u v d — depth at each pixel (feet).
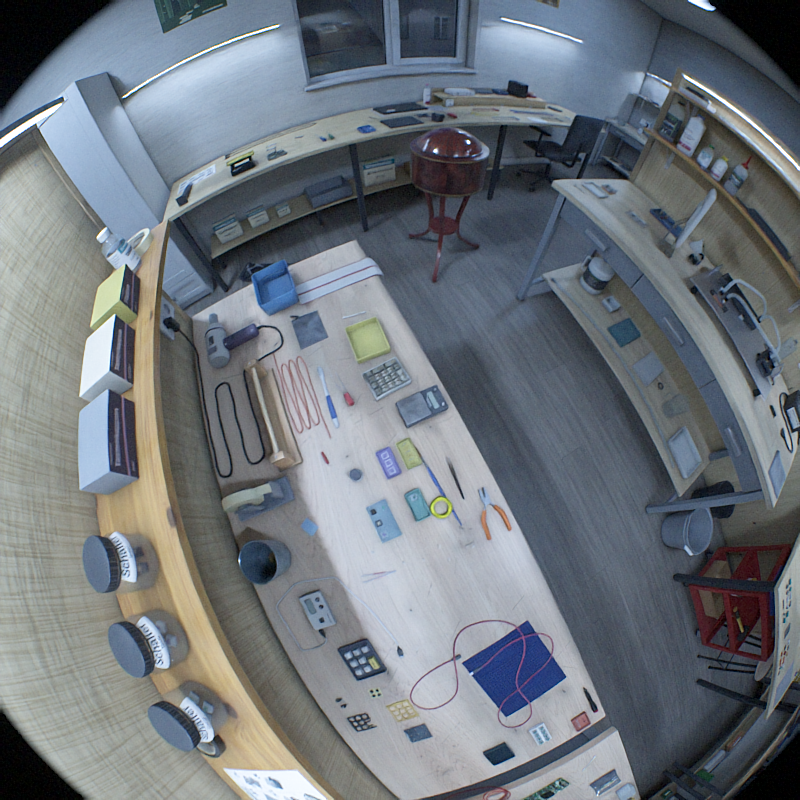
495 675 1.808
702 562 4.066
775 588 1.479
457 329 5.878
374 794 1.165
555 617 1.963
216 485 2.385
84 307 1.211
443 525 2.262
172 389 2.229
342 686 1.800
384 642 1.950
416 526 2.264
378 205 7.341
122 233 3.606
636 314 5.276
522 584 2.080
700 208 2.000
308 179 6.527
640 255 2.863
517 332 5.850
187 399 2.446
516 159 8.165
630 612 3.944
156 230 1.677
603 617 3.979
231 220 5.853
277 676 1.617
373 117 4.831
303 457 2.454
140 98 2.070
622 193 3.414
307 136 4.566
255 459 2.450
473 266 6.458
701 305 2.637
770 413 2.126
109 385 1.071
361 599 2.074
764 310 2.337
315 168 6.303
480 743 1.545
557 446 5.073
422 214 7.151
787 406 2.038
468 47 4.011
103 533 0.934
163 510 0.991
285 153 4.281
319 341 2.818
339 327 2.865
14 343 0.577
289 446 2.436
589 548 4.447
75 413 1.021
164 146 3.541
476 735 1.586
